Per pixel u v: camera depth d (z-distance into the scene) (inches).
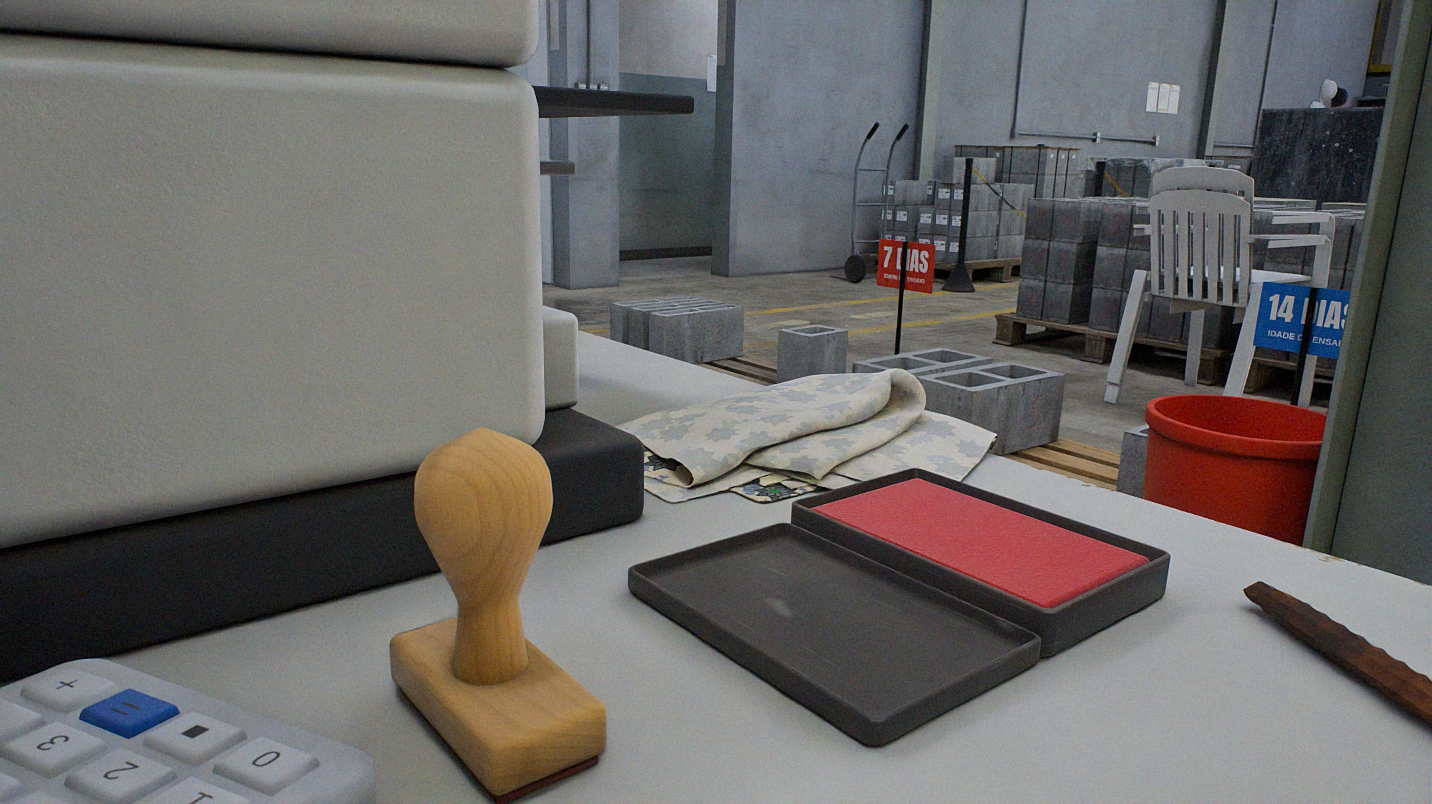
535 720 8.36
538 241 12.68
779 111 277.92
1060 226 176.43
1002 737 9.41
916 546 12.61
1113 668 10.75
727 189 274.05
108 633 10.29
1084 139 377.39
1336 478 52.96
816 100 285.87
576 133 238.86
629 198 312.46
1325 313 87.96
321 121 10.55
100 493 9.97
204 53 9.88
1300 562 13.74
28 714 8.27
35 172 9.05
